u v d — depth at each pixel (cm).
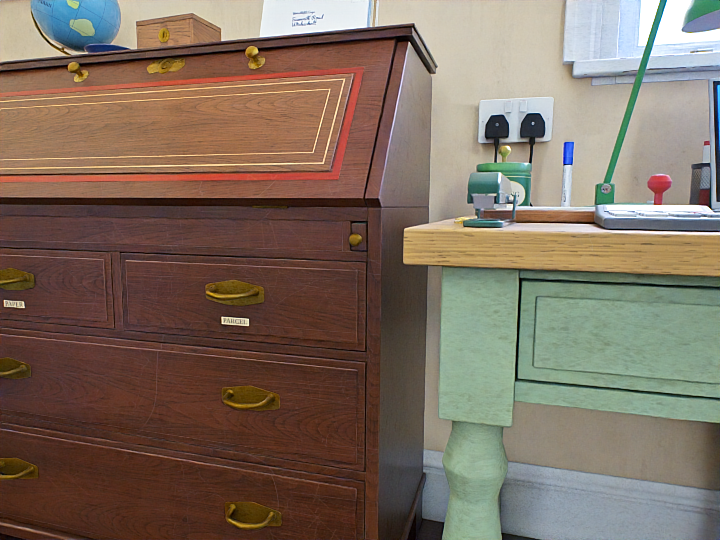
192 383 88.5
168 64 100.9
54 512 101.2
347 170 77.6
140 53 103.2
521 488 120.0
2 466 103.2
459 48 114.6
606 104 107.7
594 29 105.5
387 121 81.0
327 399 81.6
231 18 129.1
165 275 87.5
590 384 42.9
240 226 82.8
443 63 116.0
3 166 97.3
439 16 115.0
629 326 41.3
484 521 46.7
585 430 116.5
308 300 80.5
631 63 102.9
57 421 98.6
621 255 37.4
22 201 93.6
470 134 116.1
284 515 86.3
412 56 92.4
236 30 129.1
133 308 90.2
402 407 97.1
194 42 107.8
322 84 87.6
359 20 98.7
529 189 90.6
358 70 87.6
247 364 85.0
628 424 113.8
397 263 87.5
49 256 94.5
